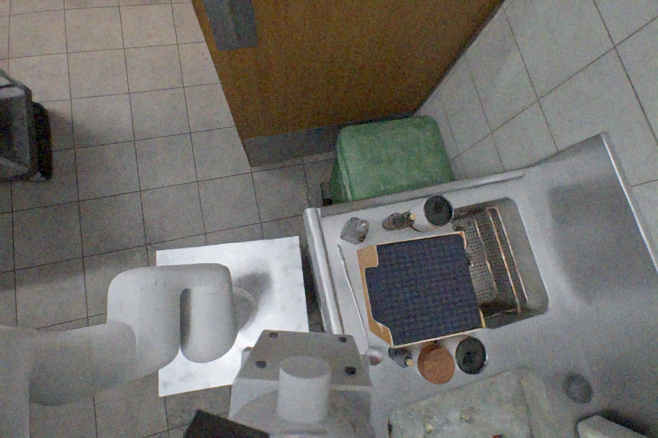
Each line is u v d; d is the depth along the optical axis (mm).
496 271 1016
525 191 899
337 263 771
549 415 777
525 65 845
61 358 327
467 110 1116
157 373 1414
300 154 1684
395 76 1156
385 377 730
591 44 675
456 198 860
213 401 1424
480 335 786
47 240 1464
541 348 803
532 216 884
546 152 833
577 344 820
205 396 1423
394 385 729
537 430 827
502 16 888
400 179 1103
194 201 1607
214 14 695
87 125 1608
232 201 1637
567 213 783
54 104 1606
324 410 102
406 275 629
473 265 1036
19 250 1437
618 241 677
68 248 1470
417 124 1167
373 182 1085
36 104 1517
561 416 772
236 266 817
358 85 1152
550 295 839
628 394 719
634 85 613
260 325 795
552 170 801
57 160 1548
